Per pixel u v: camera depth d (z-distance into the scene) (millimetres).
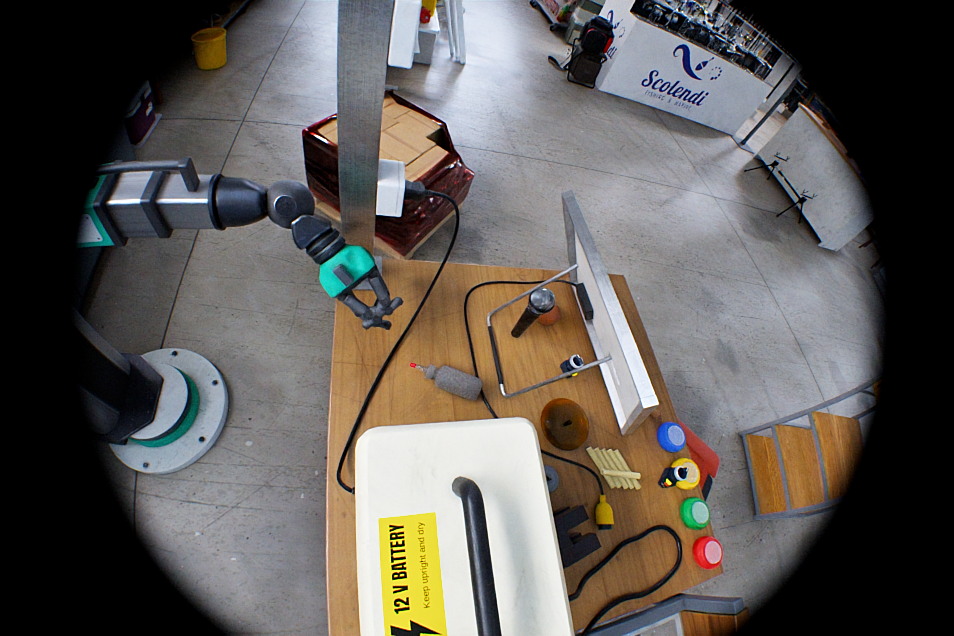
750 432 1803
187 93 2059
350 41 374
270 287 1565
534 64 3631
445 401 704
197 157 1815
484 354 782
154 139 1797
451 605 334
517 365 790
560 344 852
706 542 666
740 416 1946
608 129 3283
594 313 810
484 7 4283
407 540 354
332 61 2649
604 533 655
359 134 482
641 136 3428
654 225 2655
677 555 663
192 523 1050
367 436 401
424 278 840
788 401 2131
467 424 439
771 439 1844
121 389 1029
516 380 771
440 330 782
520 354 807
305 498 1202
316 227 515
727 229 2990
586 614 571
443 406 698
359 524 358
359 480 379
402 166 591
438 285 841
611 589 603
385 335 740
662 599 613
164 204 433
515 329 802
